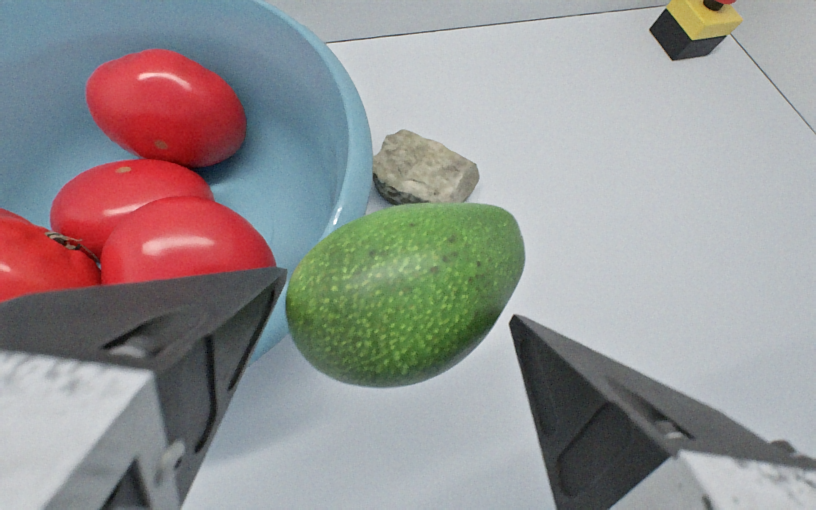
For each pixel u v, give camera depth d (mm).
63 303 56
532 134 402
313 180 322
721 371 321
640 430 60
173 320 62
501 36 459
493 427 281
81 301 58
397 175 310
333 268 85
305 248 309
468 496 261
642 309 335
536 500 265
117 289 66
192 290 73
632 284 344
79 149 294
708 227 382
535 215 361
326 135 263
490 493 263
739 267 367
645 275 350
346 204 190
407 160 318
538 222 358
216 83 270
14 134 256
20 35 235
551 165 388
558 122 413
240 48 271
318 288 84
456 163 320
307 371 280
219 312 66
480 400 287
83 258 203
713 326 338
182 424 54
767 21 480
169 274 199
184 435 56
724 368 323
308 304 85
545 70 444
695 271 359
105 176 240
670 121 437
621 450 64
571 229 360
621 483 62
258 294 81
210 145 283
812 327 350
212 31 266
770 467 55
